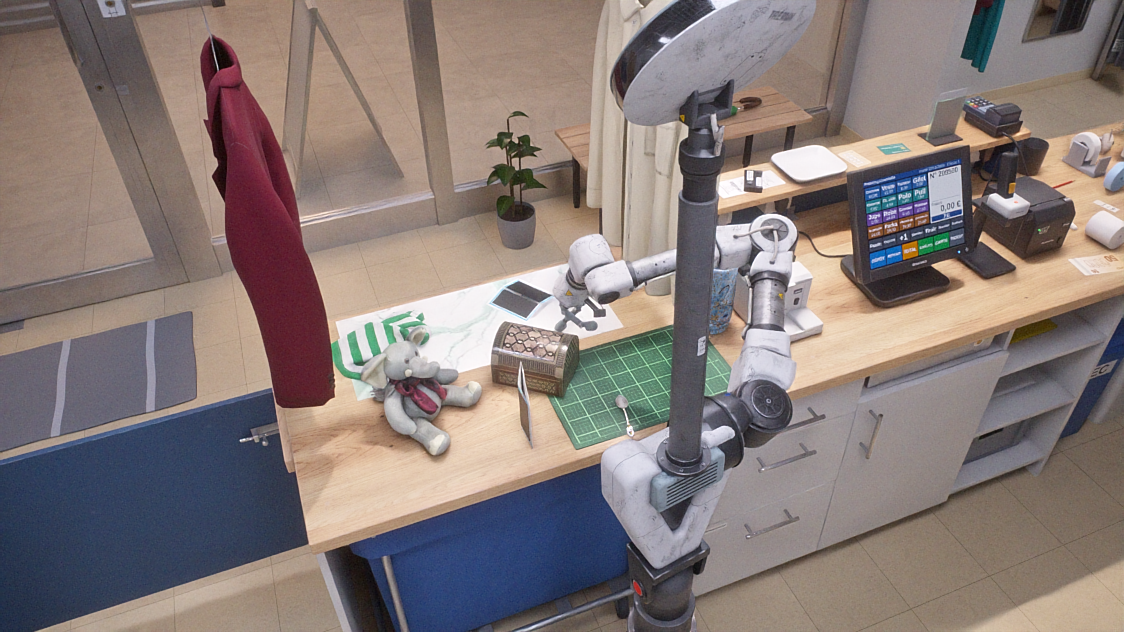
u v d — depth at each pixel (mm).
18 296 3644
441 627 2268
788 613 2541
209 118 1476
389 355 1841
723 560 2406
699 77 942
